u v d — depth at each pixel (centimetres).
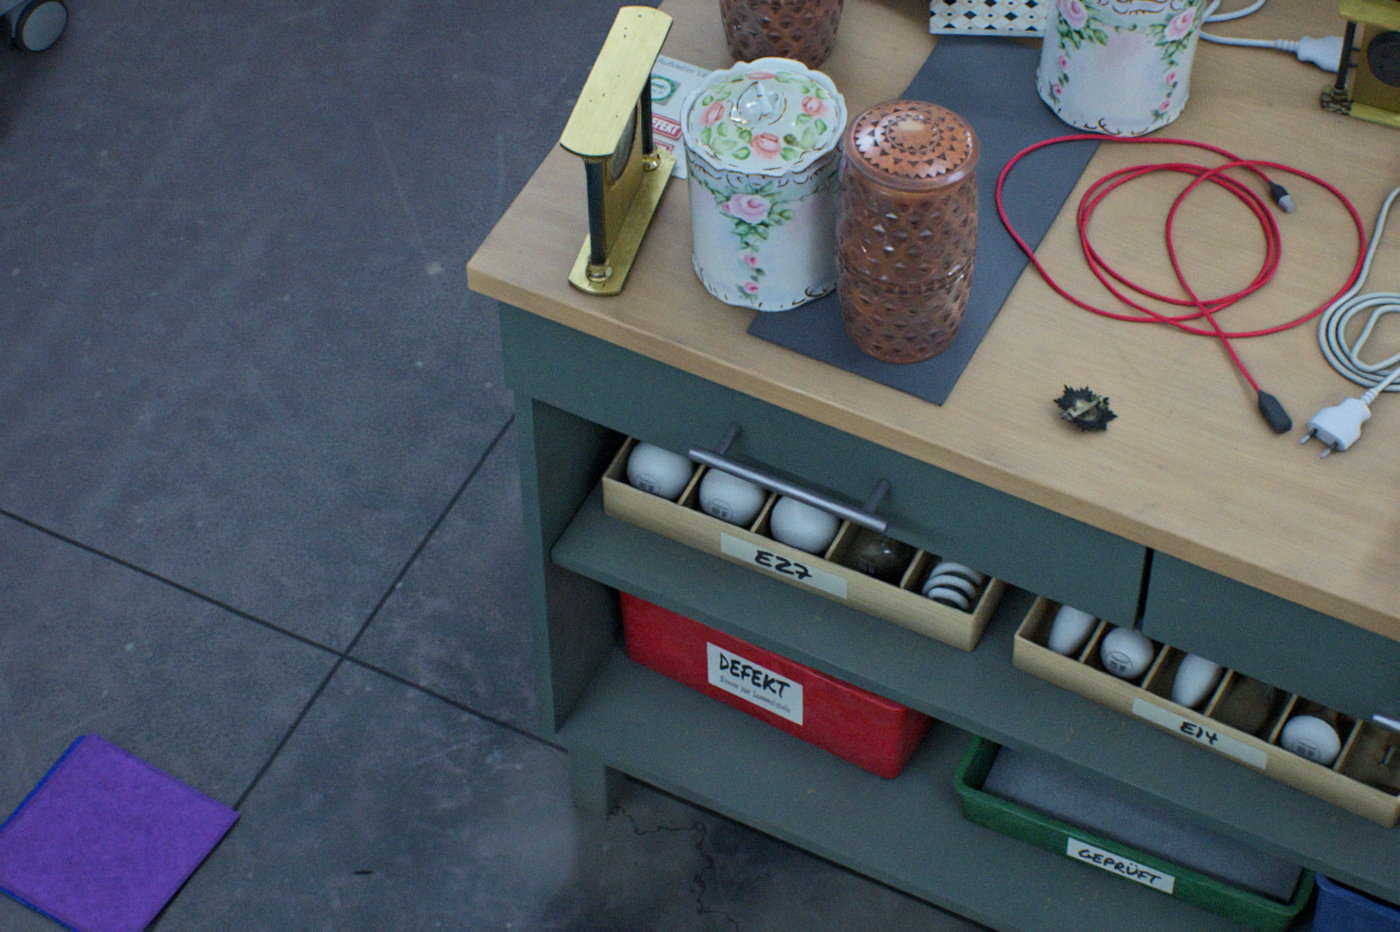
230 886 320.2
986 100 272.0
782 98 249.8
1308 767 274.7
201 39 394.7
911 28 278.1
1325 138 269.3
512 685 334.8
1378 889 272.3
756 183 247.6
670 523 293.4
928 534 261.6
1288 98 272.3
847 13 279.4
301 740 330.9
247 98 388.3
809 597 291.0
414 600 341.7
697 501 296.4
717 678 312.7
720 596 291.2
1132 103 266.6
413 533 347.2
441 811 325.3
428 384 360.1
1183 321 257.1
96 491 351.3
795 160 247.7
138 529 348.0
